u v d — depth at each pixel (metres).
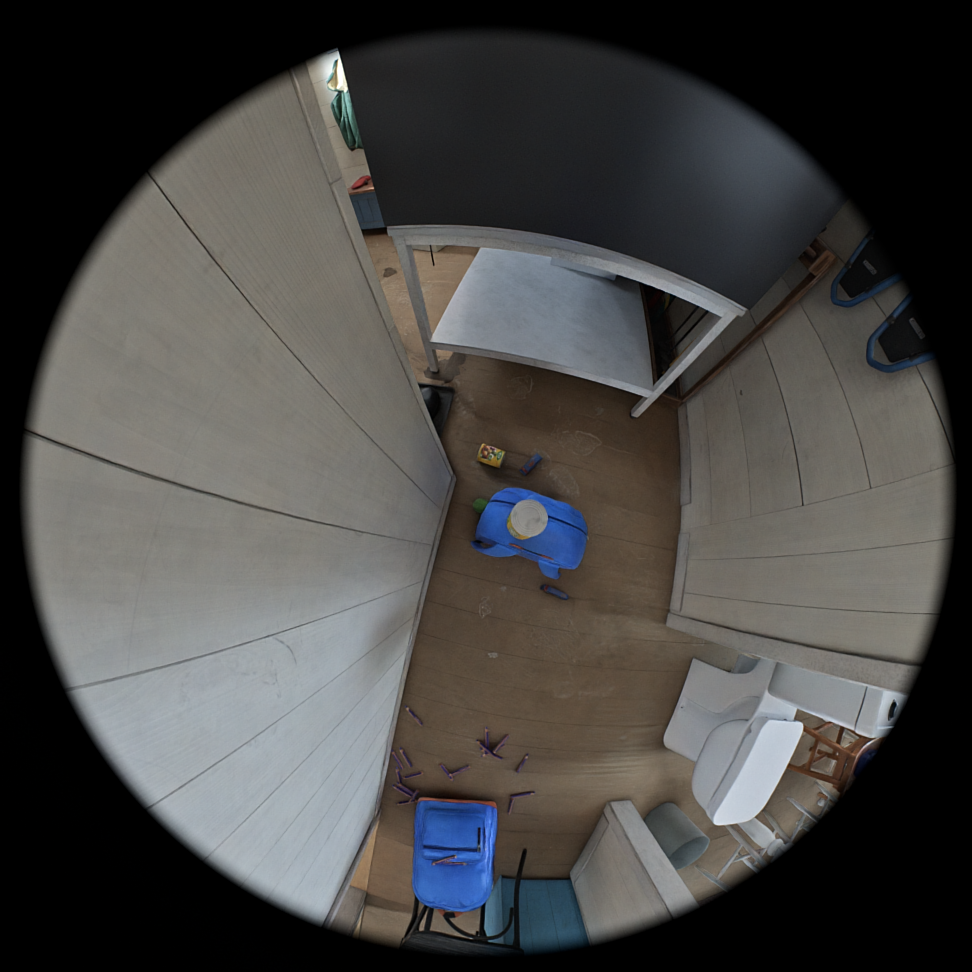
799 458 0.481
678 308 1.211
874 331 0.197
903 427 0.179
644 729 0.800
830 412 0.376
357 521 0.374
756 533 0.609
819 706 0.285
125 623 0.067
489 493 1.074
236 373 0.133
